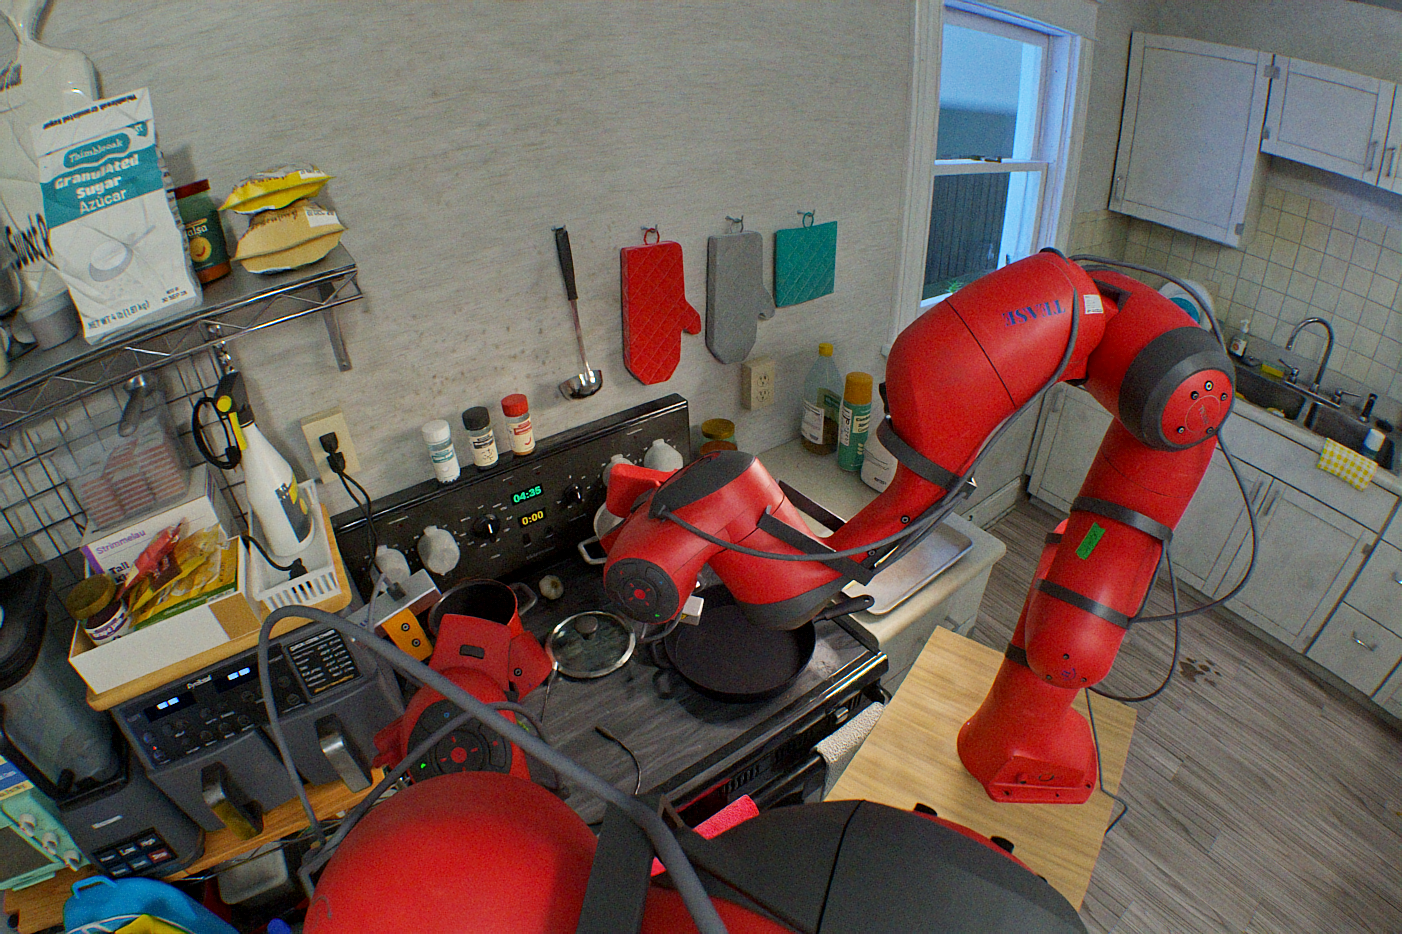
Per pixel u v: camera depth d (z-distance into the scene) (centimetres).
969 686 96.9
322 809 81.3
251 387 87.3
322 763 79.6
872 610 112.9
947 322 46.2
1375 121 123.6
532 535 124.3
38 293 55.4
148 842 63.8
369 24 73.1
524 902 13.6
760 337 146.7
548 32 88.6
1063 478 261.4
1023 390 45.5
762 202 129.2
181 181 68.0
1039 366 44.1
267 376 88.2
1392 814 128.3
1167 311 42.5
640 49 98.5
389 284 94.0
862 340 168.7
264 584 72.9
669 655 102.9
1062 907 10.9
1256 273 204.3
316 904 13.0
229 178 72.1
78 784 59.1
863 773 85.4
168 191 49.8
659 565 53.4
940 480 49.9
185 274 53.6
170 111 62.6
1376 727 157.5
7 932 52.3
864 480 150.1
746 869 12.8
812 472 155.2
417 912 12.6
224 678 68.8
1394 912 102.2
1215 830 145.1
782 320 148.2
